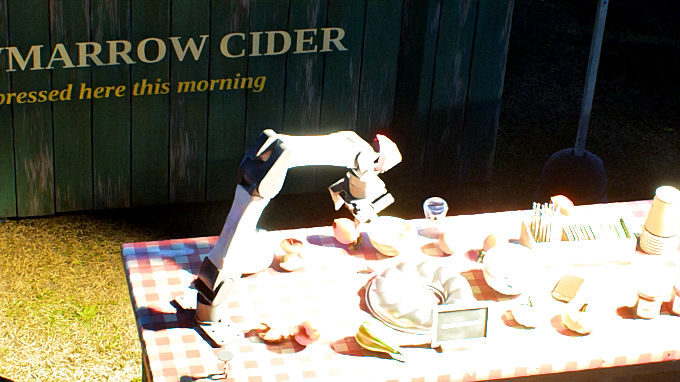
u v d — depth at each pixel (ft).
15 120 18.585
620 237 14.272
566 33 23.596
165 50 18.516
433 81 19.494
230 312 13.530
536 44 23.302
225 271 13.111
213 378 12.883
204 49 18.616
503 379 13.508
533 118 21.758
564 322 13.589
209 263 13.218
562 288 13.926
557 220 14.125
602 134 21.563
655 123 21.869
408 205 20.071
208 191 19.641
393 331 13.459
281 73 18.994
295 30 18.731
